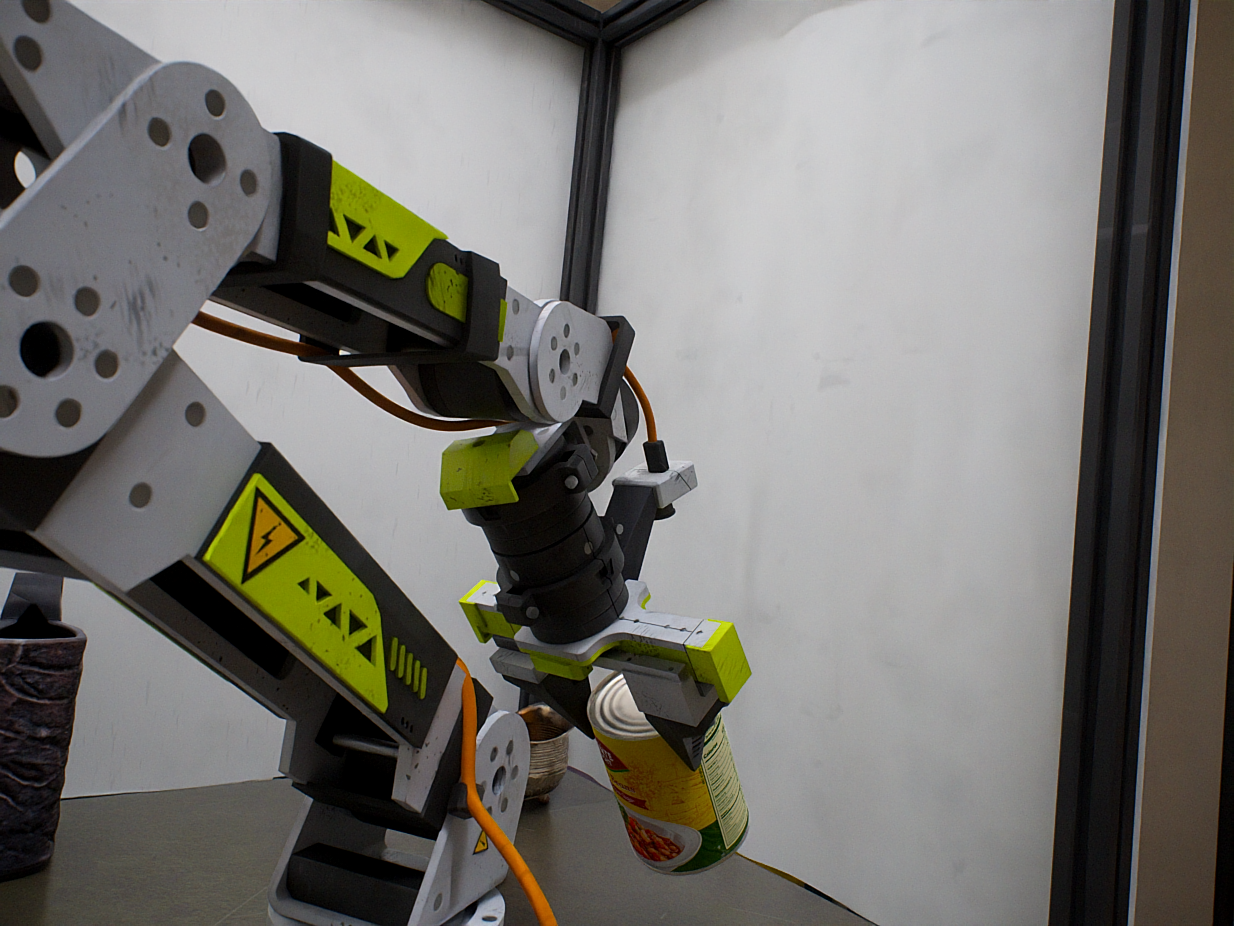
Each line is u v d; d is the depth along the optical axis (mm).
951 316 654
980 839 598
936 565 641
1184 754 1628
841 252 744
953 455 640
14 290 185
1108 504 527
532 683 539
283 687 349
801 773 722
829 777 698
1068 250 592
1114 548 515
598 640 468
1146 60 530
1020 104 631
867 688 675
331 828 391
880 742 659
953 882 607
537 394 399
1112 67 545
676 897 656
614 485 538
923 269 675
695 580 832
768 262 808
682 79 927
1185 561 1659
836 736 697
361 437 878
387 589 309
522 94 975
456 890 364
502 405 410
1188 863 1606
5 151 240
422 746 343
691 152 904
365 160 876
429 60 911
